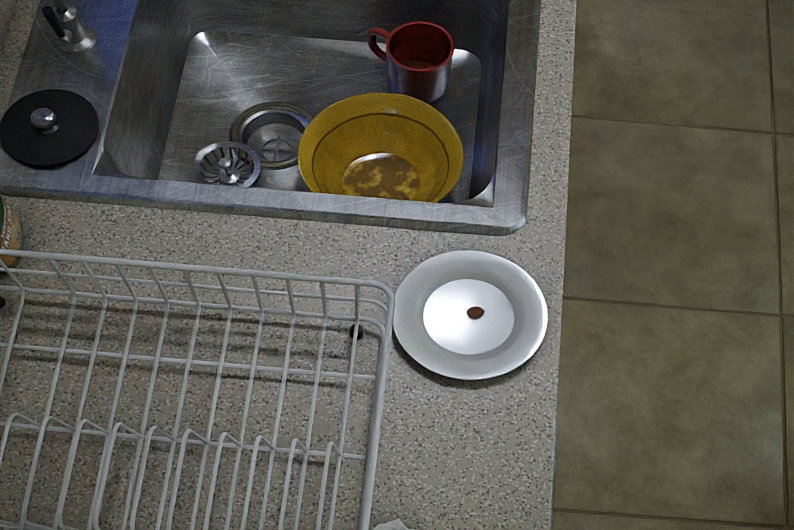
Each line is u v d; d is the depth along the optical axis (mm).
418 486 970
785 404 1944
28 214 1071
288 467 877
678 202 2105
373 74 1372
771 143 2165
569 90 1143
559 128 1124
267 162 1320
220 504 960
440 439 988
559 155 1111
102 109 1117
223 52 1381
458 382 1010
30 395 996
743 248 2068
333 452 961
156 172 1295
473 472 976
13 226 1023
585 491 1873
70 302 1034
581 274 2039
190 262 1054
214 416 992
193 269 919
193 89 1355
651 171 2132
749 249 2068
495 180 1093
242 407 996
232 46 1384
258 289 957
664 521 1854
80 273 1047
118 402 995
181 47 1359
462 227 1070
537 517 961
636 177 2126
